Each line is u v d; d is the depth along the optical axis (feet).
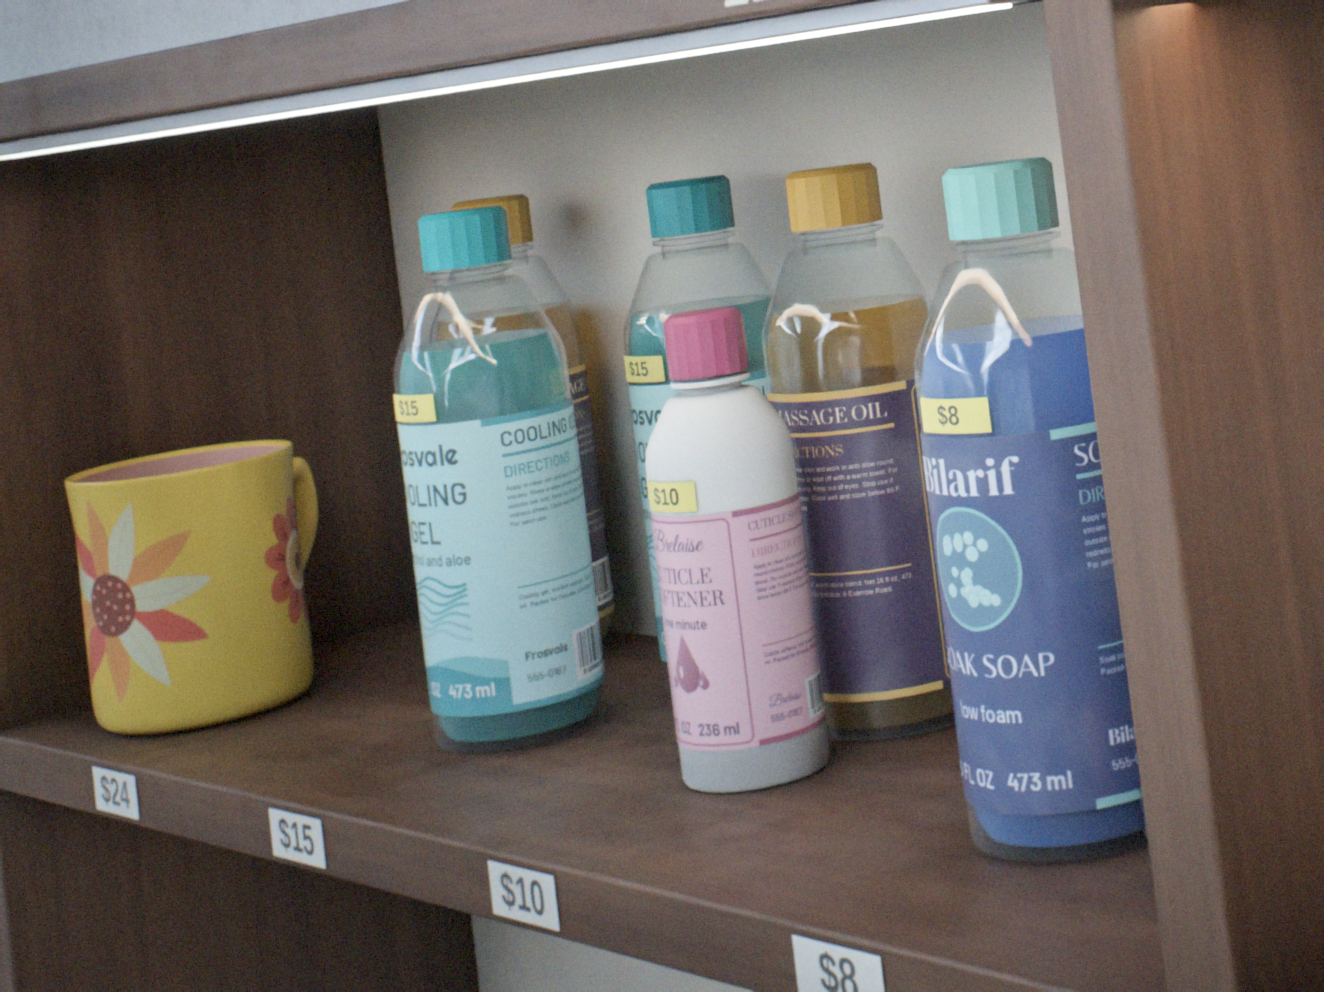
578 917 2.513
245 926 3.743
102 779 3.265
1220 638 1.917
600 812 2.706
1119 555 1.939
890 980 2.177
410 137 3.939
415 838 2.725
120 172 3.713
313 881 3.819
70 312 3.646
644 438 3.166
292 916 3.793
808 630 2.760
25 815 3.546
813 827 2.549
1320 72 2.055
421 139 3.917
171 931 3.670
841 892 2.334
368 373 3.949
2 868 3.521
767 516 2.726
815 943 2.243
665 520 2.731
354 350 3.937
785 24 2.236
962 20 3.027
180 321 3.754
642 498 3.197
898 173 3.132
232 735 3.304
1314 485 2.004
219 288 3.799
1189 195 1.938
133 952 3.631
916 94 3.096
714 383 2.747
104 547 3.361
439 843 2.691
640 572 3.594
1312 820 1.966
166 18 4.576
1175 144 1.933
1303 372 2.008
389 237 3.994
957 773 2.678
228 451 3.613
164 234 3.749
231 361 3.801
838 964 2.222
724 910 2.339
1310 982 1.948
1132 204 1.899
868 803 2.609
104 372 3.672
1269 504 1.967
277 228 3.869
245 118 2.953
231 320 3.807
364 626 3.908
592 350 3.635
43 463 3.602
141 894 3.645
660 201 3.190
